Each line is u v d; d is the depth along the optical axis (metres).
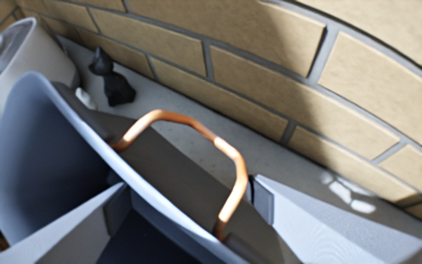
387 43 0.119
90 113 0.104
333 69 0.171
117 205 0.079
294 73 0.208
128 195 0.096
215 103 0.348
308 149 0.300
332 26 0.142
